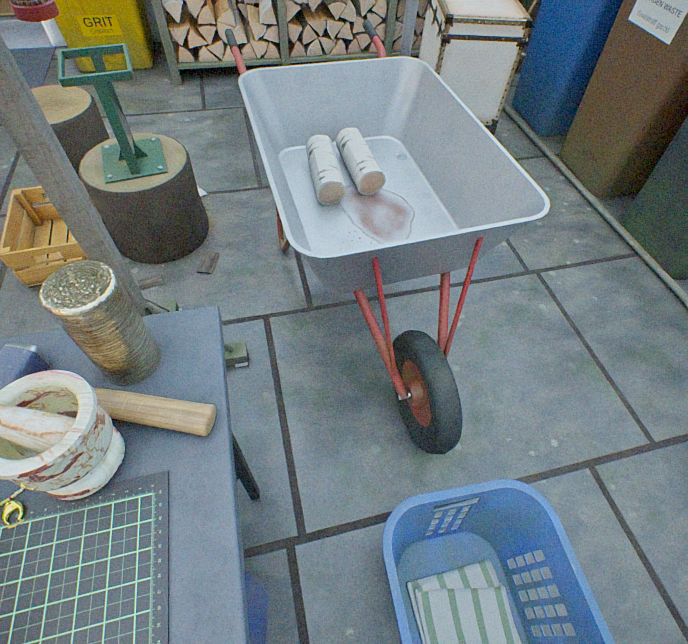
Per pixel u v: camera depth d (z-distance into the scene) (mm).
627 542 1121
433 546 1091
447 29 1704
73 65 2554
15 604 371
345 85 1386
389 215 1258
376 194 1316
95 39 2390
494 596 1019
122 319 433
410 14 1549
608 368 1445
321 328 1490
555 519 894
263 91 1324
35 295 1517
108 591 379
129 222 1467
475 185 1170
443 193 1293
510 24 1694
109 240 928
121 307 427
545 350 1478
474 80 1866
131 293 1028
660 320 1582
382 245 854
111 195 1376
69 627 363
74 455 366
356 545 1088
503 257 1745
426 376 1019
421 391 1127
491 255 1748
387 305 1566
